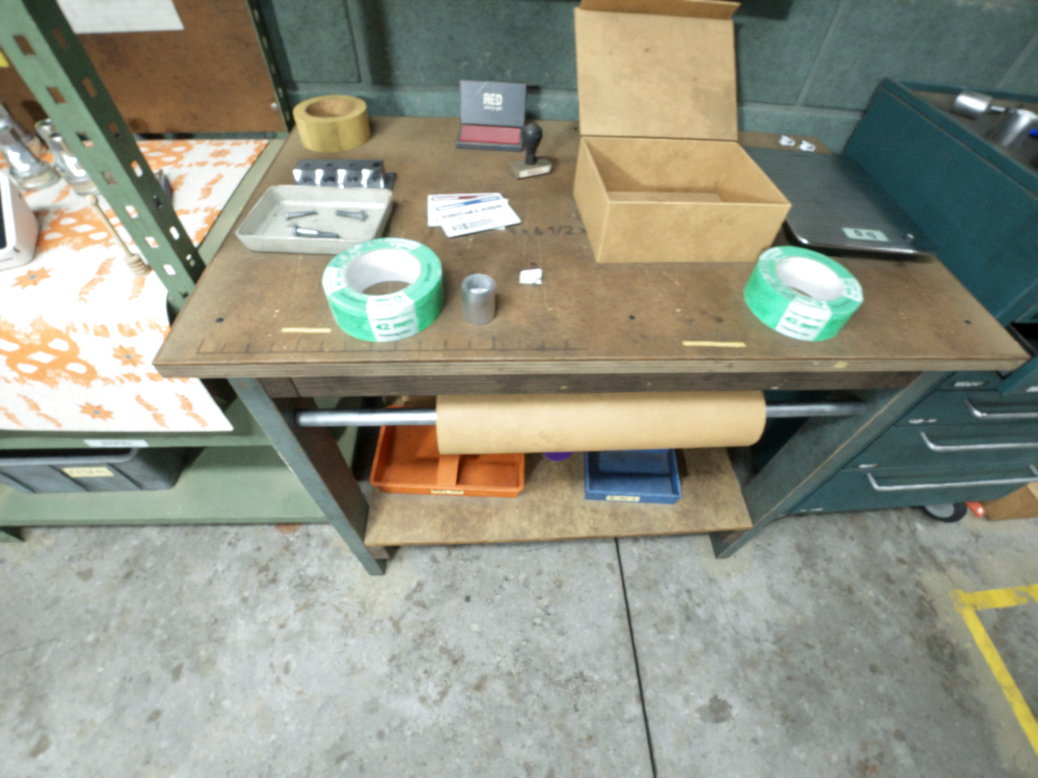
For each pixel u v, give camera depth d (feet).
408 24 2.369
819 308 1.601
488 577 3.815
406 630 3.524
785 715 3.288
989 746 3.198
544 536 3.275
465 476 3.515
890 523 4.295
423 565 3.842
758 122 2.879
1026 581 3.994
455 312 1.676
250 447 3.907
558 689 3.336
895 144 2.472
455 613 3.624
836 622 3.714
